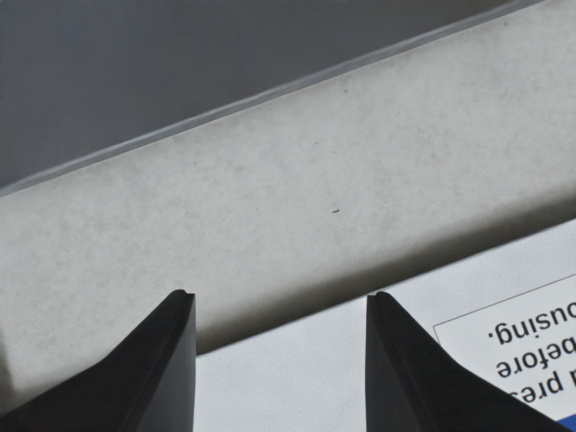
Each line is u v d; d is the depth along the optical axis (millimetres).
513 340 689
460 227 726
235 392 694
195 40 751
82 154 737
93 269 736
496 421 109
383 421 131
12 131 744
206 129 753
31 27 760
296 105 753
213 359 699
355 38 744
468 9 743
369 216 732
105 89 747
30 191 751
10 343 728
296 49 745
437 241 725
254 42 748
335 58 741
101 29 757
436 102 747
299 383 692
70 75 751
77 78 750
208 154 749
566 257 699
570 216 724
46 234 743
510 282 698
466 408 112
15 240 744
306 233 732
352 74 755
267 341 700
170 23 755
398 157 740
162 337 131
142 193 745
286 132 749
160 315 139
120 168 750
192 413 148
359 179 738
